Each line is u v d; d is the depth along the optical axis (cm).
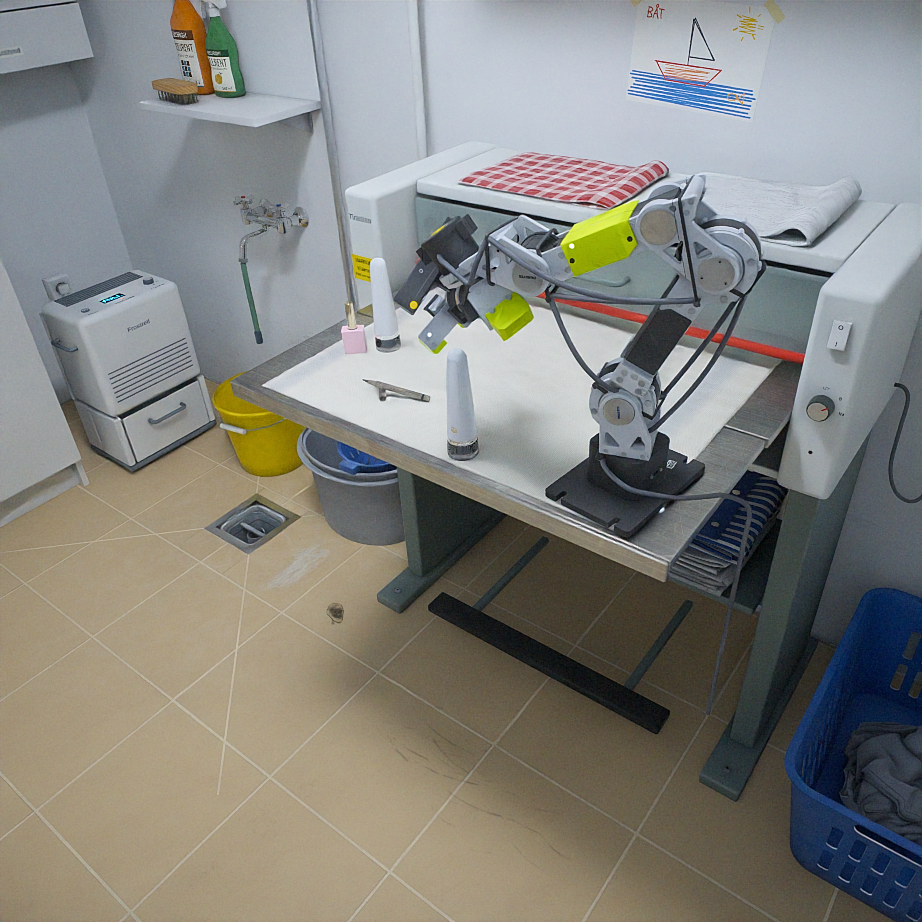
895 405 149.2
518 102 166.4
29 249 267.9
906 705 169.1
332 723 174.7
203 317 285.9
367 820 155.9
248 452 244.9
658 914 139.0
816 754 149.9
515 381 126.0
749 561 155.5
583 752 165.7
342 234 211.9
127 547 226.5
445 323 102.3
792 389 120.2
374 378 129.0
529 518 101.7
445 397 123.0
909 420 148.9
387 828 154.3
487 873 146.3
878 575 169.1
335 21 185.2
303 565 216.6
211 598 208.1
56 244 274.5
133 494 247.1
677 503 99.7
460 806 157.3
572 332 138.8
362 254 153.7
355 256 155.1
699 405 117.6
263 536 232.2
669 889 142.4
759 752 160.5
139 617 203.8
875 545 166.0
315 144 208.8
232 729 174.7
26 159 258.0
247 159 228.5
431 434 114.7
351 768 165.4
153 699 182.4
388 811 157.2
